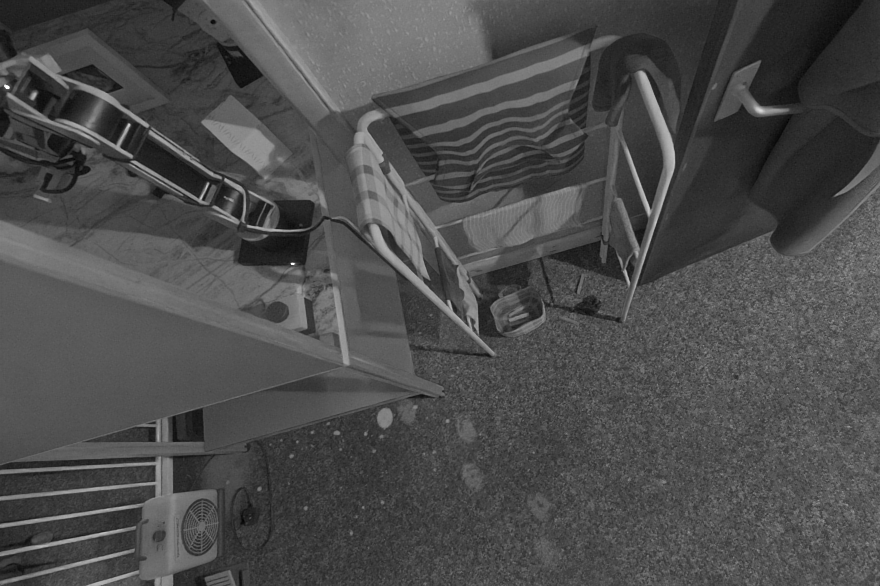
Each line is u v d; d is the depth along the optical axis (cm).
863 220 170.1
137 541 151.7
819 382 158.3
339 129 97.7
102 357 66.0
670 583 149.6
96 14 138.2
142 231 115.8
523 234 141.5
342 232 175.2
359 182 79.9
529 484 163.3
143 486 184.7
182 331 64.3
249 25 74.0
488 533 161.2
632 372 168.0
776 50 76.6
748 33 70.3
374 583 162.7
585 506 158.9
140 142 77.6
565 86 83.2
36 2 135.4
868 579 142.7
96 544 181.5
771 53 76.8
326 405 158.2
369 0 76.3
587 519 157.7
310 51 82.2
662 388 165.0
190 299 62.3
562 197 127.8
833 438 153.5
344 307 166.9
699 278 173.2
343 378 159.9
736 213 141.2
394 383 133.9
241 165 116.8
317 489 174.1
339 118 95.0
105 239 116.8
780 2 67.1
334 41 81.5
